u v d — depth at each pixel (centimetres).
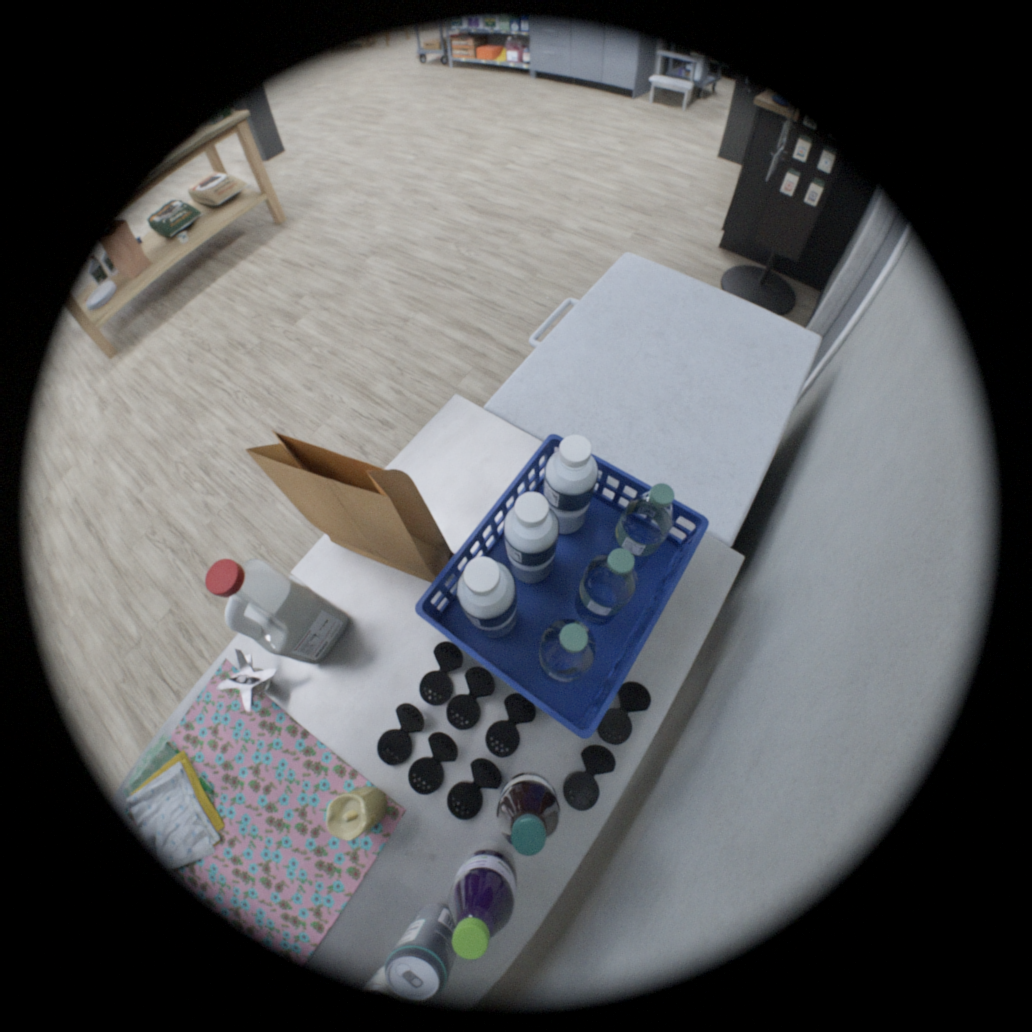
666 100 361.9
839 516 53.8
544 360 94.3
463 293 232.4
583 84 377.1
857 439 61.4
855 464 57.3
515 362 208.2
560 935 54.0
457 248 251.6
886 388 58.8
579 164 295.9
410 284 238.1
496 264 242.8
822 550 53.5
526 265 241.3
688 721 65.4
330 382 207.9
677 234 252.1
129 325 242.8
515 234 255.8
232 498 181.4
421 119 349.9
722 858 33.9
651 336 96.5
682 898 35.0
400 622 65.5
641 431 85.1
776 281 226.9
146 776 54.6
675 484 79.7
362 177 302.0
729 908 28.0
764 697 46.2
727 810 38.6
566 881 50.0
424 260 247.7
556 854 51.5
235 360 219.2
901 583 32.8
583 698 59.5
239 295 244.8
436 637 64.3
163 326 238.1
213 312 239.5
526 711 56.9
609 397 89.1
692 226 256.1
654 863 45.1
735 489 78.7
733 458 81.6
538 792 42.1
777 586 62.6
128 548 172.9
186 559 169.5
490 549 68.7
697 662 80.2
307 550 169.3
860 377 75.2
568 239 251.6
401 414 197.1
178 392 211.8
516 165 297.7
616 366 92.8
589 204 269.4
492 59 398.1
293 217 281.8
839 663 35.8
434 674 60.7
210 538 173.4
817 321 190.5
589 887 57.7
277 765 56.8
